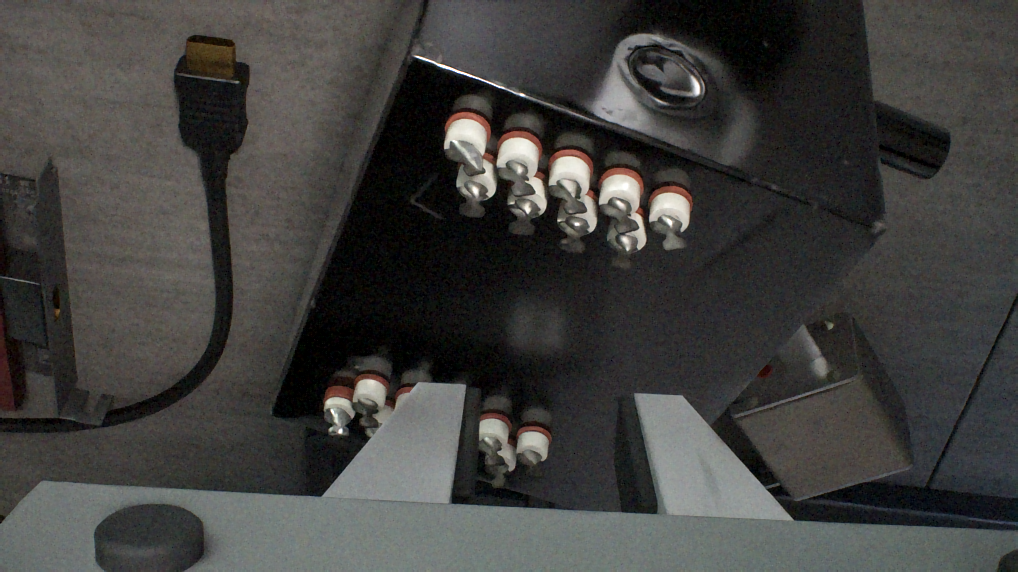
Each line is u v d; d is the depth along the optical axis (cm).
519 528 7.6
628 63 25.1
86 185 40.6
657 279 26.7
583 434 31.3
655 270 26.5
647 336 28.1
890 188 37.6
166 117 38.4
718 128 24.8
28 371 46.6
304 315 29.3
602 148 24.1
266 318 44.0
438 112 24.0
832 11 28.9
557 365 29.4
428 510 7.8
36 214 39.0
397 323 29.0
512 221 24.8
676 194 24.5
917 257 39.4
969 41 34.0
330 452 46.6
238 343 45.1
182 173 39.9
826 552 7.5
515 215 25.8
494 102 23.6
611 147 24.1
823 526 7.8
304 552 7.2
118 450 50.1
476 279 27.5
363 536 7.4
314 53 36.3
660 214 24.4
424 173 25.2
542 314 28.0
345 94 37.2
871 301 40.8
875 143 26.3
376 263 27.5
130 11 35.9
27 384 47.8
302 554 7.2
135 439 49.5
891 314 41.1
